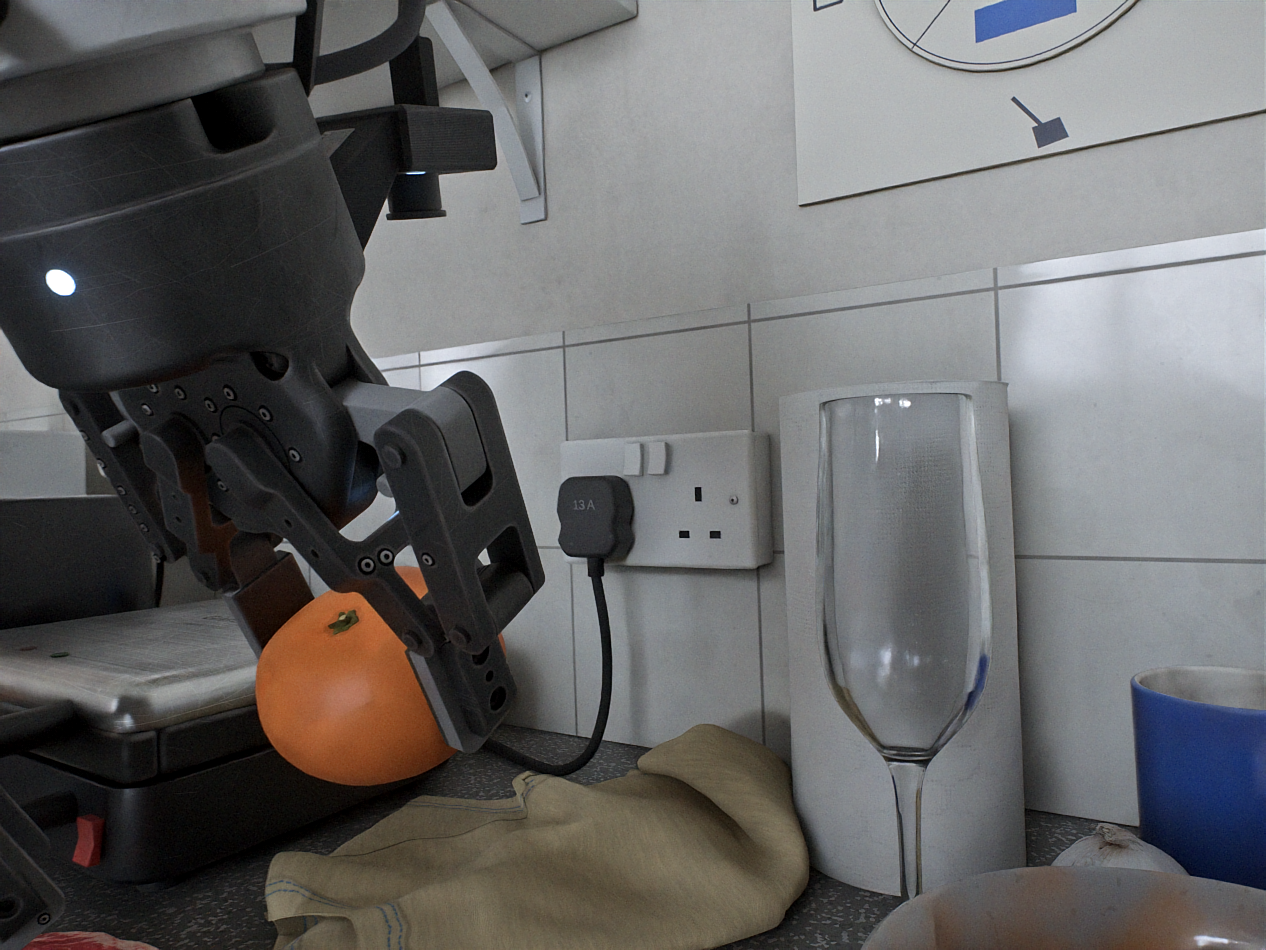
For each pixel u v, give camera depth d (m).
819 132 0.544
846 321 0.533
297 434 0.186
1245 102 0.428
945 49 0.499
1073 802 0.469
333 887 0.384
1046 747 0.475
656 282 0.614
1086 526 0.464
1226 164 0.436
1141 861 0.330
